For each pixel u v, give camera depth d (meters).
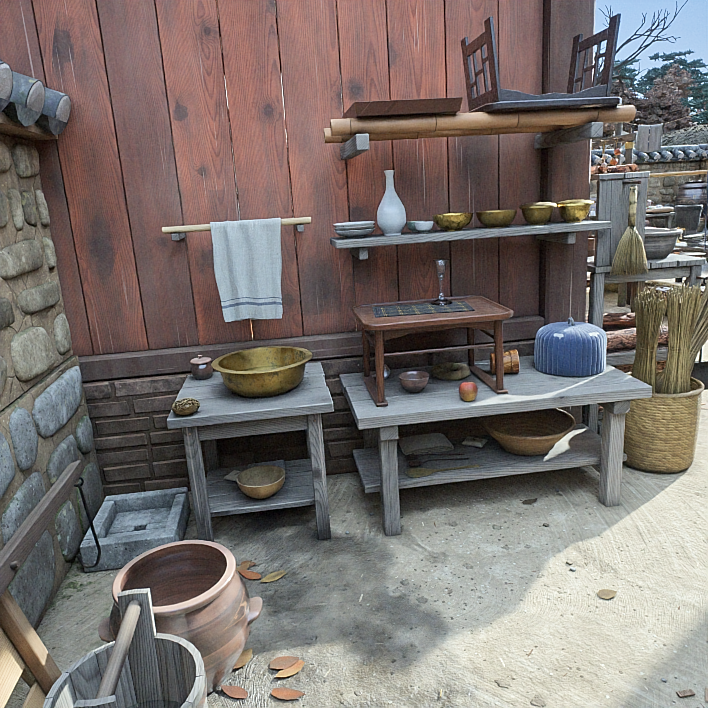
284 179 2.264
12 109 1.622
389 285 2.420
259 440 2.430
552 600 1.674
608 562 1.824
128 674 1.206
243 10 2.103
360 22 2.163
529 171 2.382
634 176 2.409
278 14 2.122
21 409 1.705
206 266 2.305
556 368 2.161
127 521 2.148
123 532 2.081
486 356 2.470
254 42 2.133
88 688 1.154
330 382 2.408
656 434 2.288
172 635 1.201
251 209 2.275
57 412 1.939
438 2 2.183
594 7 2.197
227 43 2.123
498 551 1.917
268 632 1.622
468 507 2.193
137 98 2.129
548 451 2.195
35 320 1.921
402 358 2.425
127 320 2.315
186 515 2.192
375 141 2.274
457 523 2.093
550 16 2.198
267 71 2.163
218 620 1.360
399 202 2.129
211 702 1.403
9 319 1.708
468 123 1.889
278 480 2.051
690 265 2.532
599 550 1.886
